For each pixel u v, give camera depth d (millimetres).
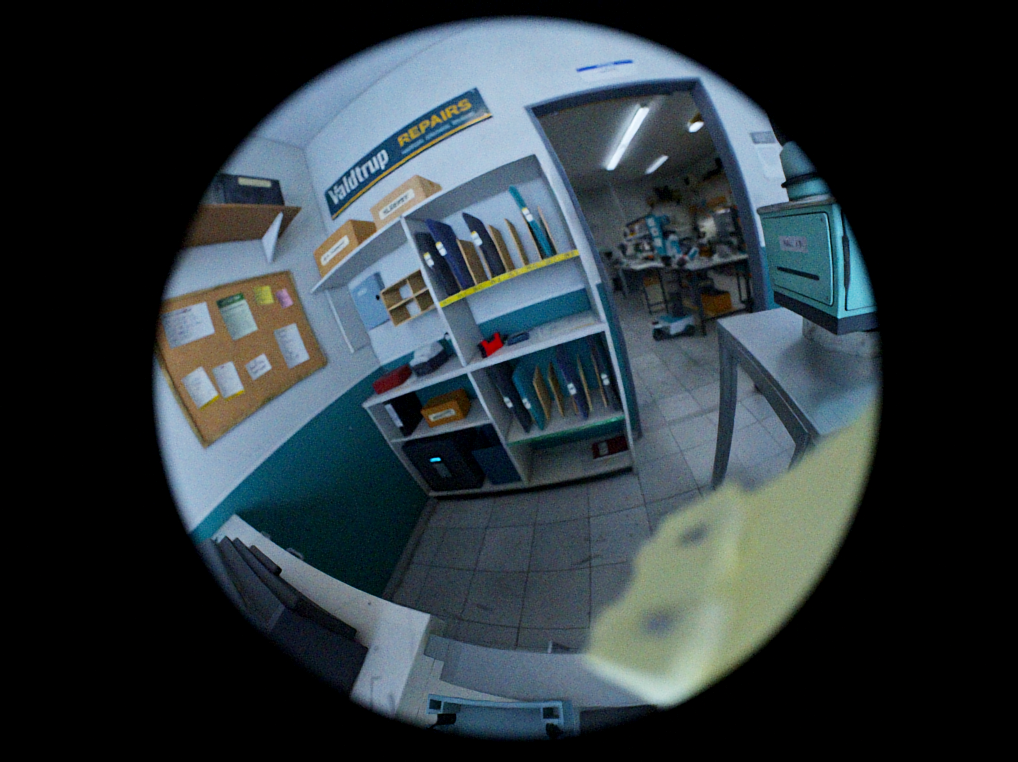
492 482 1517
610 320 1273
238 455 575
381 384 1349
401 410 1434
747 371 342
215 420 507
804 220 153
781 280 262
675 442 1363
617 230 5845
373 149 950
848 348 166
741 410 1268
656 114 1802
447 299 1026
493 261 972
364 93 751
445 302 1033
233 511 474
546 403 1376
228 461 525
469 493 1550
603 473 1366
